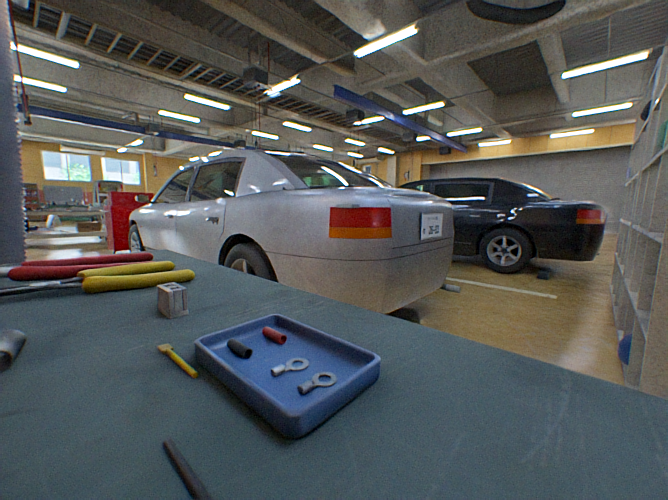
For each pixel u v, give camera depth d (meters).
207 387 0.139
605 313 2.512
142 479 0.093
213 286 0.313
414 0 5.618
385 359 0.167
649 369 1.104
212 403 0.128
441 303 2.722
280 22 5.686
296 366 0.151
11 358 0.153
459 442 0.108
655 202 1.340
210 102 7.915
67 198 14.735
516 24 4.790
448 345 0.185
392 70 6.710
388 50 5.405
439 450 0.105
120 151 15.356
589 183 11.535
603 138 10.405
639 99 7.808
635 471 0.099
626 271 2.026
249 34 6.083
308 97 8.594
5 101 0.683
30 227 9.549
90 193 15.390
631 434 0.115
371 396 0.134
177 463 0.096
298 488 0.090
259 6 5.325
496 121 10.337
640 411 0.128
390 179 15.899
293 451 0.104
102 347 0.177
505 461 0.101
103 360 0.162
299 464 0.098
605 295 3.037
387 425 0.116
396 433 0.112
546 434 0.113
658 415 0.126
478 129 10.377
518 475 0.096
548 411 0.126
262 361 0.156
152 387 0.139
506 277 3.769
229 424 0.116
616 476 0.097
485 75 8.639
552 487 0.092
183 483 0.092
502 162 13.481
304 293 0.292
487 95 9.548
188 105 10.106
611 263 4.839
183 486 0.091
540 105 9.493
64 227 10.804
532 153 11.790
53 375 0.149
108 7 5.347
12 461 0.100
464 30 5.625
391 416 0.121
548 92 9.332
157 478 0.093
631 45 7.219
